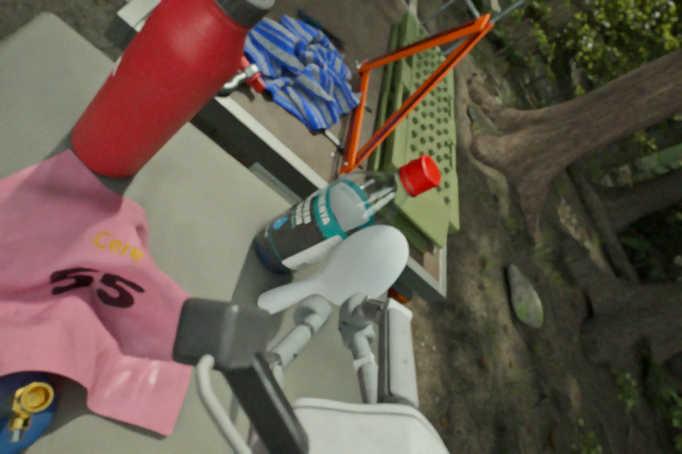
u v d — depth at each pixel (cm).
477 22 86.2
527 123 406.2
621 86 356.7
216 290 47.5
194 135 53.1
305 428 13.2
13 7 118.3
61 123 41.2
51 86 41.8
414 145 110.2
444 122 137.6
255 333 12.0
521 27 616.0
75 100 43.1
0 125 37.2
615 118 358.4
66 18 129.1
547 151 390.4
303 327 27.2
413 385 16.6
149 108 34.4
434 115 129.7
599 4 575.3
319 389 53.3
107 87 35.5
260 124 83.0
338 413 13.8
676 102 337.3
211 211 50.9
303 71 92.6
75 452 32.9
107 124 36.8
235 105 79.6
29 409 24.0
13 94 38.9
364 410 14.1
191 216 48.5
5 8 116.6
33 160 38.2
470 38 87.5
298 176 88.0
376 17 150.1
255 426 12.2
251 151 84.9
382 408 14.2
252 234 54.4
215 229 50.4
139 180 45.3
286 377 50.3
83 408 34.3
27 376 30.3
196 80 32.1
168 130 37.5
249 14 29.1
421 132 120.1
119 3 146.2
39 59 41.9
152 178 46.5
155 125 36.2
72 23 130.0
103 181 42.3
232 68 33.1
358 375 27.3
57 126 40.8
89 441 33.8
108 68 47.3
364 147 94.2
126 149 38.7
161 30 30.0
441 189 113.1
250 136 81.9
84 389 34.8
